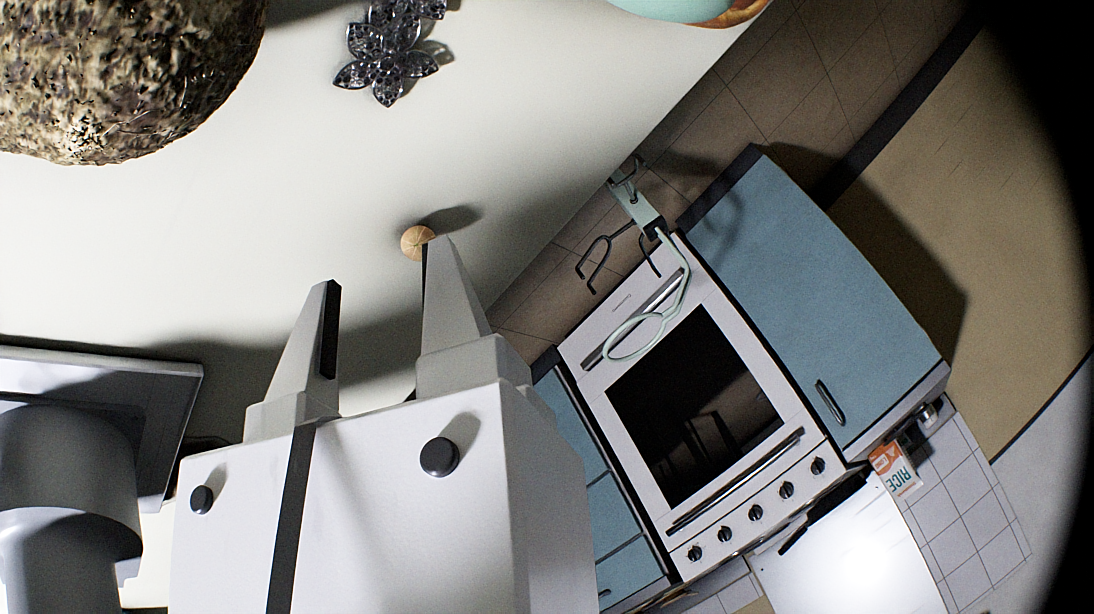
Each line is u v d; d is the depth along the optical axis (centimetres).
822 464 118.7
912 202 149.2
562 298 177.9
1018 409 113.3
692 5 14.9
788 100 138.5
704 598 190.8
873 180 161.3
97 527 28.5
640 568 151.9
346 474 9.3
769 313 134.9
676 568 150.7
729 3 15.4
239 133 23.5
